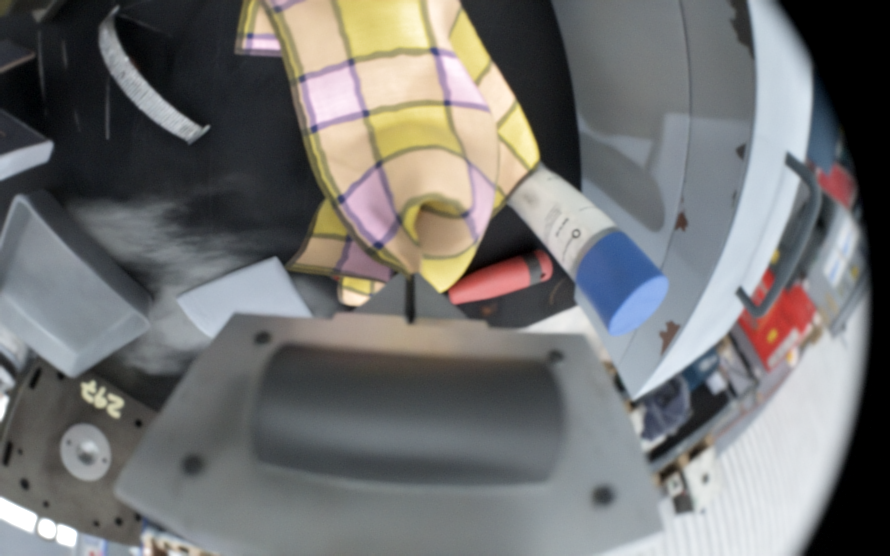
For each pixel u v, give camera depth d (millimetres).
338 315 122
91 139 171
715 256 89
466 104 146
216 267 284
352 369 63
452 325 113
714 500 1075
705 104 54
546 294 347
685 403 1096
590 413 62
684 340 151
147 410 506
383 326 99
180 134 178
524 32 141
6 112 116
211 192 228
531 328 1904
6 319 264
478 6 132
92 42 113
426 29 115
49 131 151
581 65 140
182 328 345
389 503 51
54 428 300
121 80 124
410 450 52
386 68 139
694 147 78
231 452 62
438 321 116
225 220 248
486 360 64
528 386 55
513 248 291
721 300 118
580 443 55
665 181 117
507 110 181
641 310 125
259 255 279
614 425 56
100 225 231
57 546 2317
